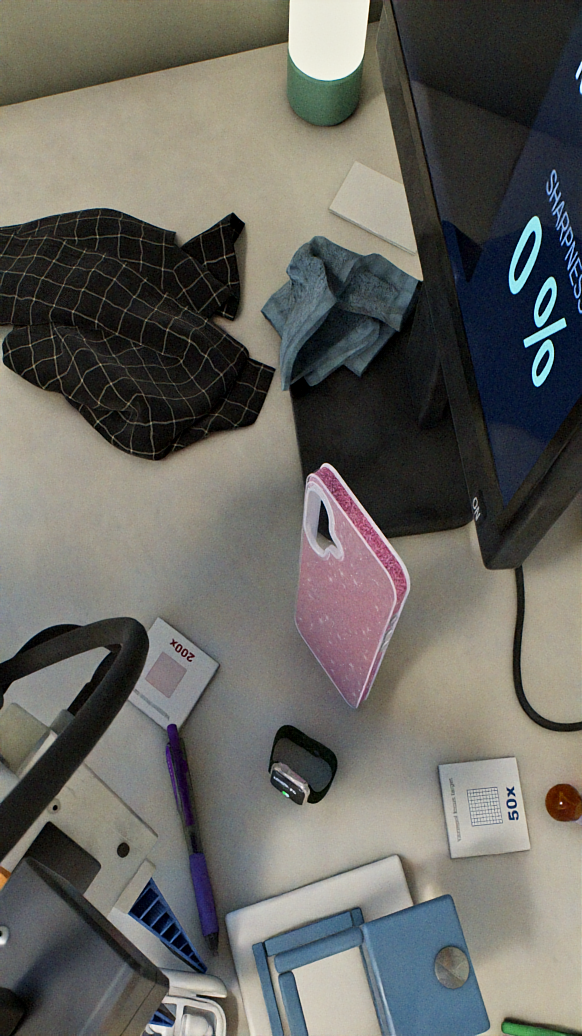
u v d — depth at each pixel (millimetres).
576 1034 404
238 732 441
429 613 463
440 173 366
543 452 294
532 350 297
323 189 545
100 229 500
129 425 479
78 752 127
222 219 513
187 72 570
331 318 486
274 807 431
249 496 481
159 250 503
